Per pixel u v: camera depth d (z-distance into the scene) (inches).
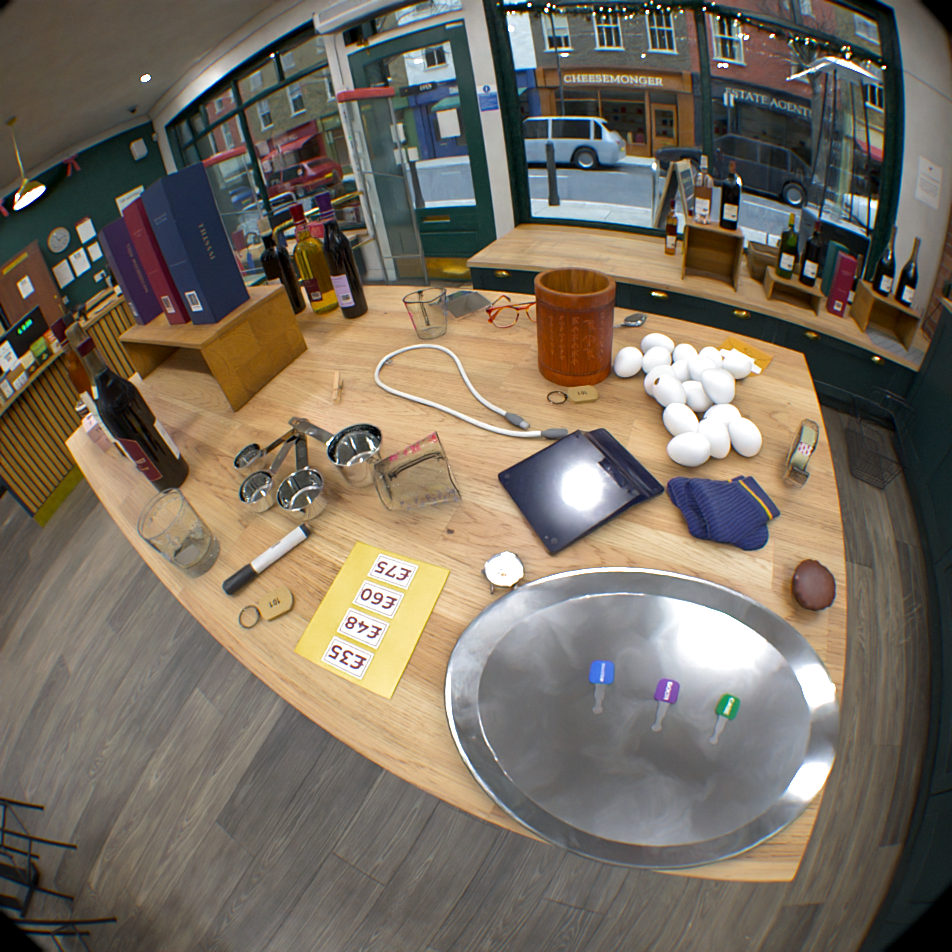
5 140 32.25
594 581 14.99
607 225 93.74
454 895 25.19
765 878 5.43
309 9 62.65
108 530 69.25
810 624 11.79
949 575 27.04
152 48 49.56
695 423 18.94
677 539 16.10
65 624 51.69
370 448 22.44
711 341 26.14
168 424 29.19
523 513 18.00
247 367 27.95
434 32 64.40
